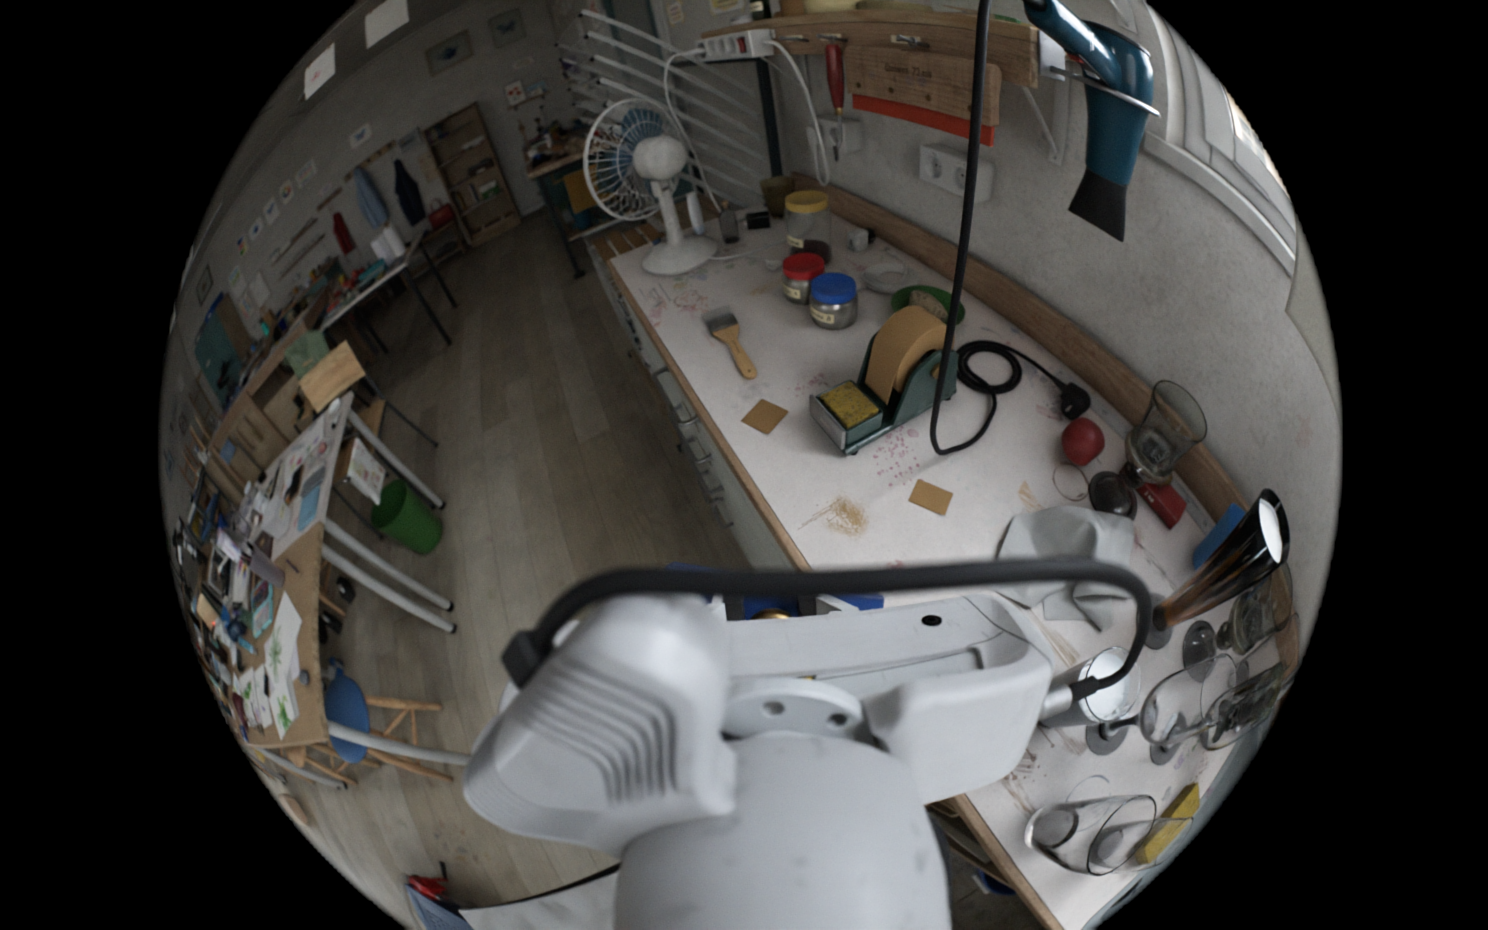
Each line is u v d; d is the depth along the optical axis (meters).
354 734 0.561
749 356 0.690
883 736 0.099
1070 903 0.137
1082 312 0.538
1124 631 0.341
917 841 0.056
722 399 0.640
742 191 1.432
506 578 1.473
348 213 2.881
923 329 0.477
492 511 1.679
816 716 0.106
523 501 1.689
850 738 0.108
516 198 4.041
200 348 1.613
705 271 0.880
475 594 1.441
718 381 0.665
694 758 0.059
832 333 0.699
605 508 1.615
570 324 2.456
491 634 1.334
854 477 0.529
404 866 0.623
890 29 0.340
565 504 1.651
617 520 1.575
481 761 0.065
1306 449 0.168
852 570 0.061
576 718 0.057
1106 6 0.143
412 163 3.033
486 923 0.174
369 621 1.382
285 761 0.488
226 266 1.704
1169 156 0.245
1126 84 0.162
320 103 1.566
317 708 0.473
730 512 1.056
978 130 0.185
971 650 0.130
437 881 0.632
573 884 0.404
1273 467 0.251
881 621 0.157
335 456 0.993
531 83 3.155
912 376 0.494
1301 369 0.158
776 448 0.573
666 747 0.059
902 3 0.328
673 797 0.061
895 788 0.070
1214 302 0.298
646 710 0.057
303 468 0.976
